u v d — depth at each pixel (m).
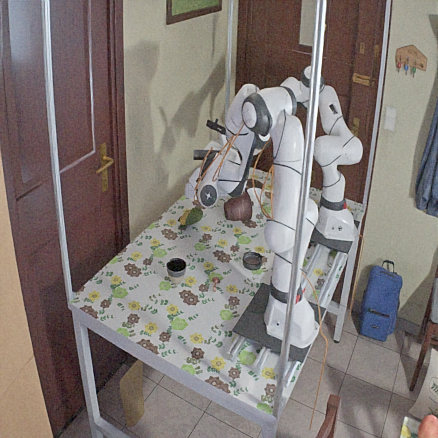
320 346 2.872
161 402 2.485
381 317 2.798
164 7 2.326
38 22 1.634
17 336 1.291
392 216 2.796
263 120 1.451
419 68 2.401
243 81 3.046
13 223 1.743
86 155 2.081
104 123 2.140
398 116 2.578
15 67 1.586
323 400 2.523
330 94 2.184
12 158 1.681
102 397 2.478
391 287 2.777
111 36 2.014
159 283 1.940
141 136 2.402
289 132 1.445
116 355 2.642
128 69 2.182
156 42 2.336
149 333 1.703
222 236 2.244
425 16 2.292
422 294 2.836
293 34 2.771
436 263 2.718
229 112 1.634
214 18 2.821
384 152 2.697
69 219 2.055
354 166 2.838
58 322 2.116
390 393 2.542
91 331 2.376
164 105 2.535
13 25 1.525
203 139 3.033
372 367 2.718
